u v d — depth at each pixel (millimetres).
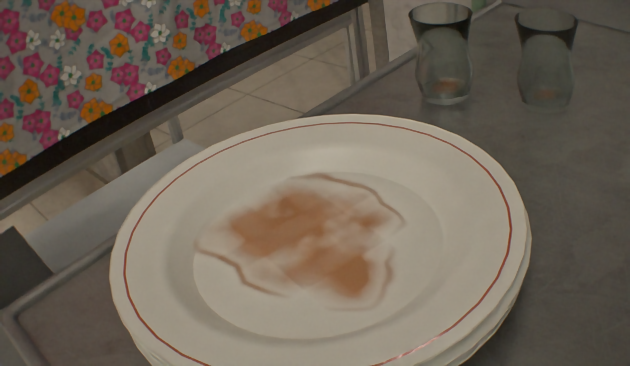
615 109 501
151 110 895
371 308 331
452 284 318
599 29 647
